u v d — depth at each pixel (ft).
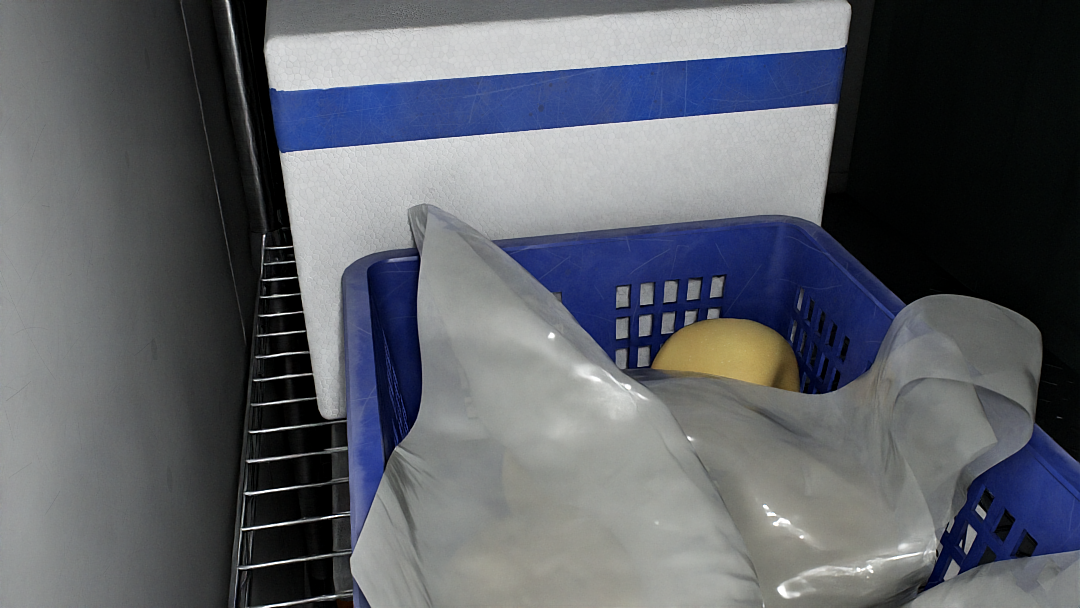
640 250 1.842
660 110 1.806
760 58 1.801
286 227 2.852
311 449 3.228
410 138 1.724
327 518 1.740
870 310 1.614
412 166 1.751
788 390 1.766
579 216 1.877
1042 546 1.225
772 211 1.971
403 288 1.780
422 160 1.750
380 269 1.754
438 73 1.680
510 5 1.787
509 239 1.824
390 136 1.713
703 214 1.938
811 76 1.843
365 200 1.762
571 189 1.845
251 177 2.725
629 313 1.884
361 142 1.707
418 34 1.646
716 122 1.846
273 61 1.611
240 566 1.632
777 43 1.796
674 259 1.862
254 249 2.834
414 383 1.848
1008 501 1.286
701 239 1.858
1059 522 1.198
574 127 1.786
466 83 1.698
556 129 1.780
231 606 1.555
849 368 1.672
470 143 1.755
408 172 1.755
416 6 1.791
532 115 1.754
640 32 1.727
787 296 1.895
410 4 1.807
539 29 1.686
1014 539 1.273
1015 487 1.274
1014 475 1.276
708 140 1.861
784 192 1.956
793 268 1.875
